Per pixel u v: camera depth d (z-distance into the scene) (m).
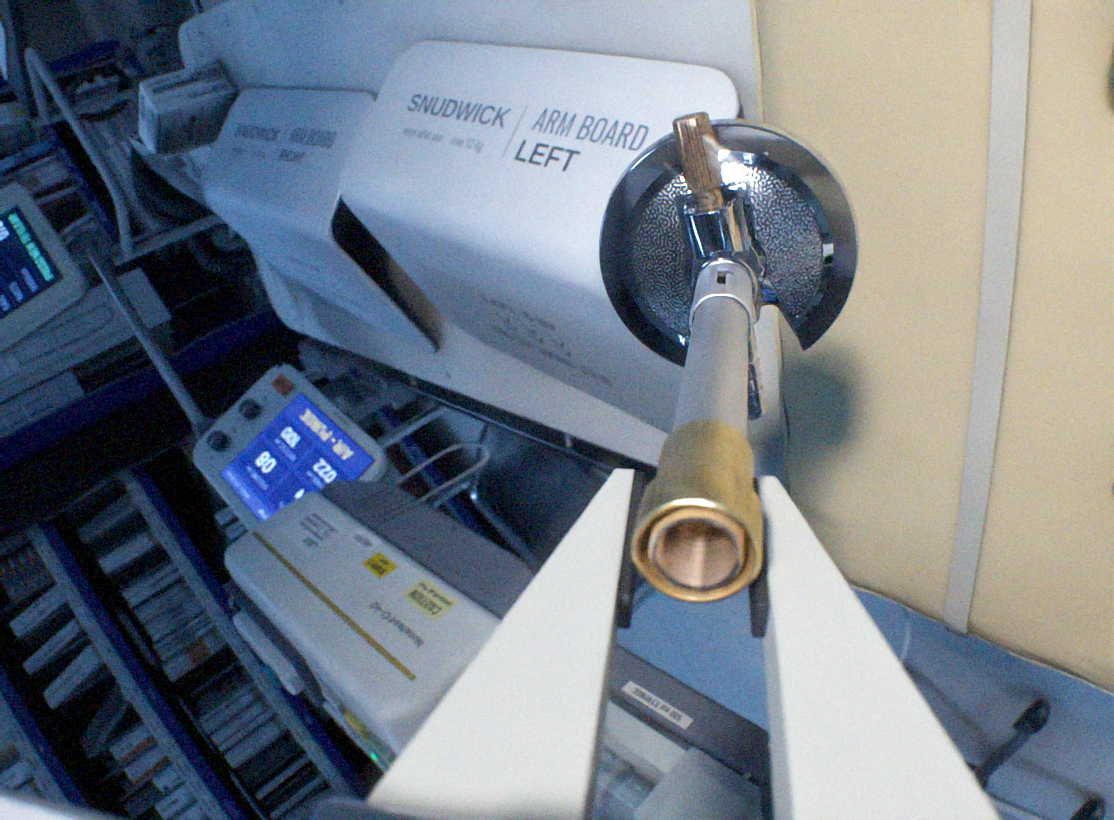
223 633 2.200
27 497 2.094
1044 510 0.345
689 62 0.454
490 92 0.551
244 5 0.820
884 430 0.395
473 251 0.551
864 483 0.423
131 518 2.349
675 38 0.452
